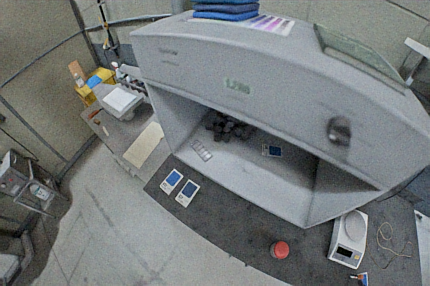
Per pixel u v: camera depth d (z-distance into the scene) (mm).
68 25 1022
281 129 271
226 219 579
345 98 164
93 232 1221
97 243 1159
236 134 771
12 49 612
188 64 285
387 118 135
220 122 824
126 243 1205
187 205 614
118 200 1468
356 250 398
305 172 656
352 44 229
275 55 187
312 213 503
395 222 455
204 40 228
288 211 557
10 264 639
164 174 700
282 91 219
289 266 452
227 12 290
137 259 1126
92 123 1074
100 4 768
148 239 1251
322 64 173
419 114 122
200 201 625
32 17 655
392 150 150
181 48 264
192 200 628
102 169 1695
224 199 630
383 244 413
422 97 258
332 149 229
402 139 130
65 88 1313
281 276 433
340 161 233
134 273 1043
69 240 1112
